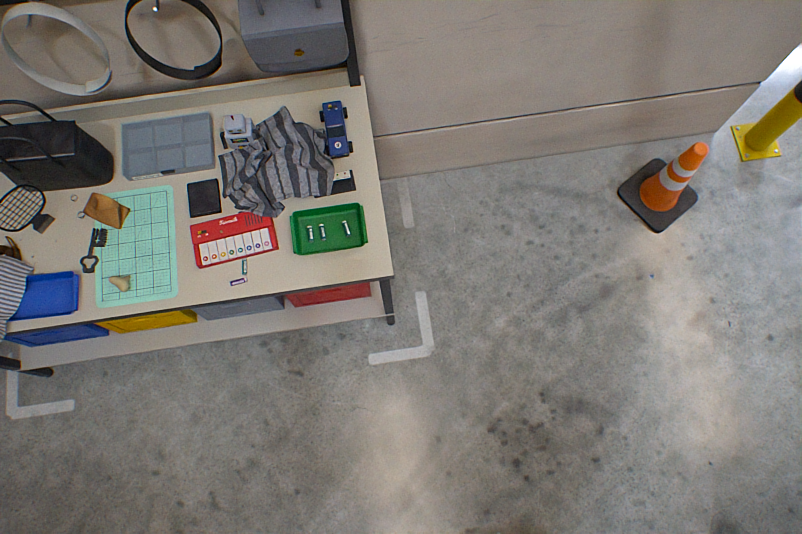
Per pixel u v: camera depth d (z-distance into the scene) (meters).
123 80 1.930
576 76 2.293
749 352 2.657
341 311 2.500
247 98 2.051
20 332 1.869
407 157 2.716
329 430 2.600
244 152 1.964
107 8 1.639
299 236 1.918
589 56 2.181
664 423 2.583
